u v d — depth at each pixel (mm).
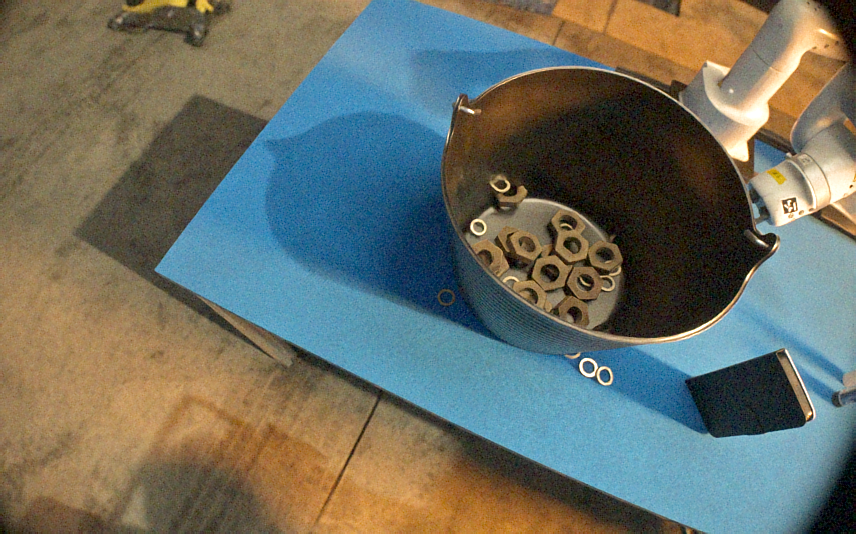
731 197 438
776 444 518
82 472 1096
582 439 524
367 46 818
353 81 776
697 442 522
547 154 595
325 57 802
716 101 650
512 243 592
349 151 707
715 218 458
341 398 1216
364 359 561
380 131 726
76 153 1569
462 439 1177
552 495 1117
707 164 464
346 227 645
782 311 603
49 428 1140
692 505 489
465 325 585
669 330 404
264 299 593
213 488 1101
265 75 1754
